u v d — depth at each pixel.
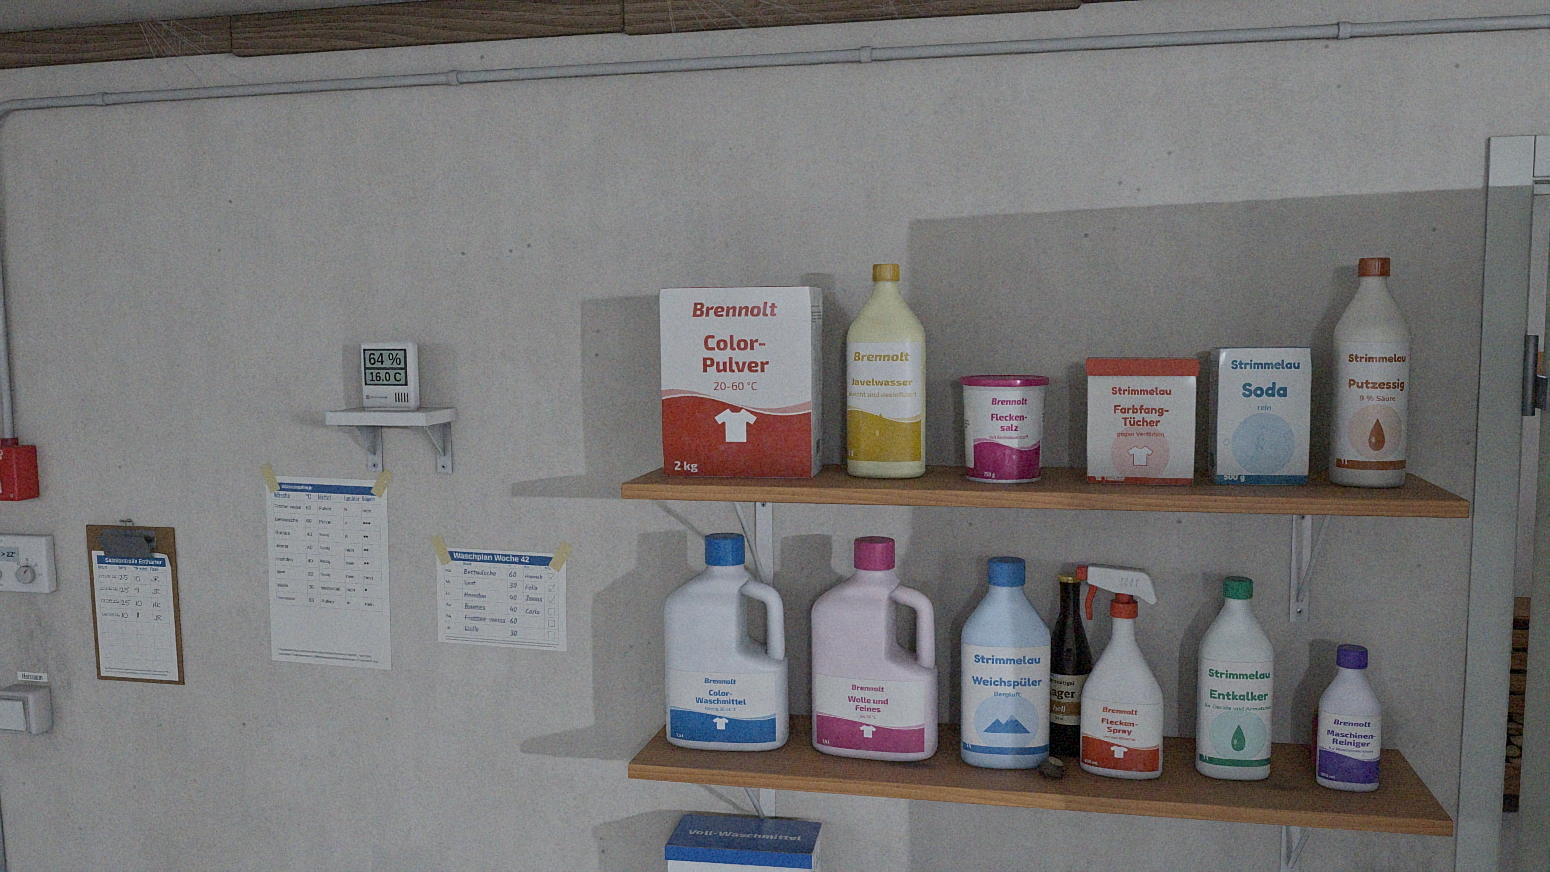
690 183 1.777
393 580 1.943
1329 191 1.597
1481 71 1.544
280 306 1.937
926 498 1.506
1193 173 1.630
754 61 1.720
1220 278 1.636
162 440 2.008
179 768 2.065
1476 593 1.600
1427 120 1.563
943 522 1.748
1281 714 1.675
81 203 1.996
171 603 2.029
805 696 1.817
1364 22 1.568
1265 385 1.501
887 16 1.675
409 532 1.928
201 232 1.954
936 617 1.763
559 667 1.896
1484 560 1.594
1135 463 1.525
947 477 1.611
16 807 2.147
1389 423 1.460
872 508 1.767
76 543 2.064
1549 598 1.510
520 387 1.864
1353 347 1.467
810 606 1.801
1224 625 1.536
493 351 1.868
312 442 1.949
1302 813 1.448
